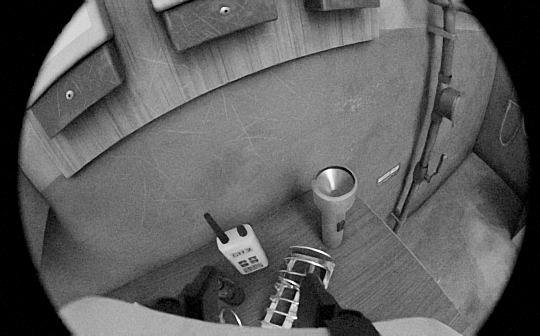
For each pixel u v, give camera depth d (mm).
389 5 305
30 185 187
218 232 317
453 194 1251
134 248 379
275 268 415
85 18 103
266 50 268
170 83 238
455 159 1184
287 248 439
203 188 380
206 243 471
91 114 202
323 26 277
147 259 414
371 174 633
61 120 151
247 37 246
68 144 201
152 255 415
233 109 319
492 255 872
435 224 1159
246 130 352
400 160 685
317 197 304
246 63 268
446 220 1151
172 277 429
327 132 439
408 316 295
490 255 880
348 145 497
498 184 1165
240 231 333
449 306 276
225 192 409
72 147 207
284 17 247
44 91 118
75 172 239
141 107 236
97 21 114
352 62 360
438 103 471
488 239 952
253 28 241
